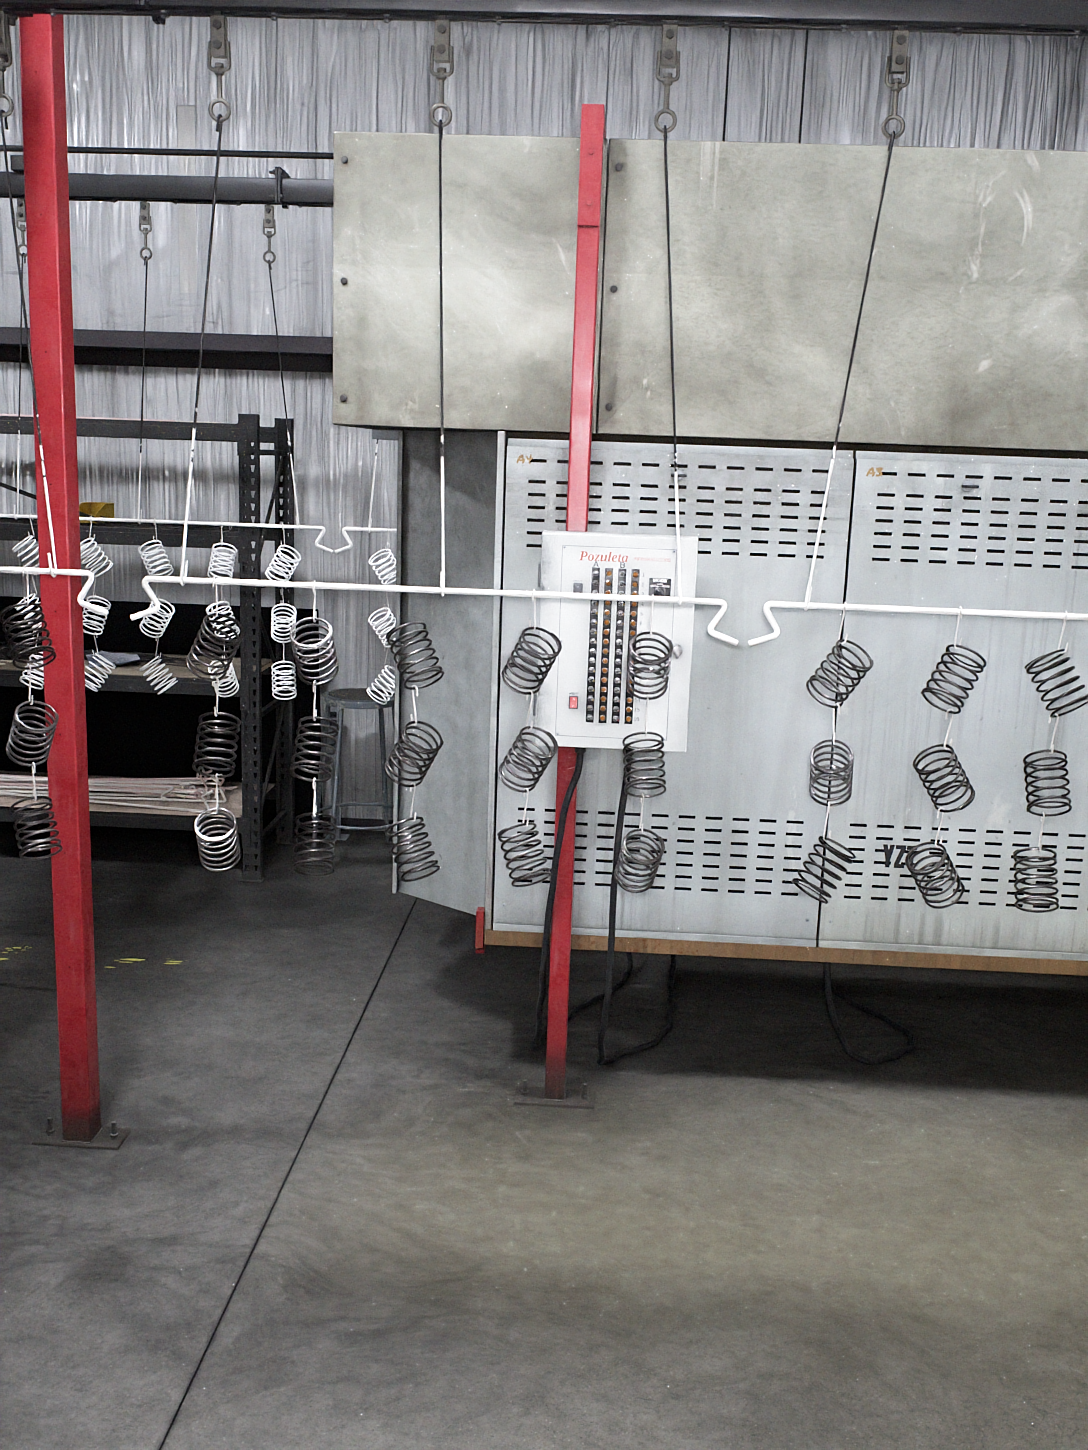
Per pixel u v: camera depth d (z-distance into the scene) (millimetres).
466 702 4019
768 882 3756
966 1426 2597
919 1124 3794
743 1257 3128
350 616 6356
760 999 4642
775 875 3743
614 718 3492
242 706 5548
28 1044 4091
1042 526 3516
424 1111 3767
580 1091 3902
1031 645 3579
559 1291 2975
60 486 3173
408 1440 2508
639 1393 2658
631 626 3451
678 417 3530
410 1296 2938
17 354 6187
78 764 3322
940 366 3470
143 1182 3352
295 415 6189
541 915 3803
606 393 3528
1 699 6286
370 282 3503
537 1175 3453
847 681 3625
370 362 3544
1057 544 3523
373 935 5119
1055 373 3458
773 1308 2942
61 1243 3084
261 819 5670
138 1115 3685
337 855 6109
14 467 6298
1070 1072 4158
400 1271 3027
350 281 3505
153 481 6278
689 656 3459
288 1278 2986
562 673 3486
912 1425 2595
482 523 3885
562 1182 3424
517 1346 2786
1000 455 3527
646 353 3502
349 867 5940
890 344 3465
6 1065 3949
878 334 3462
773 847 3728
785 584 3581
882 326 3458
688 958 5001
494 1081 3963
